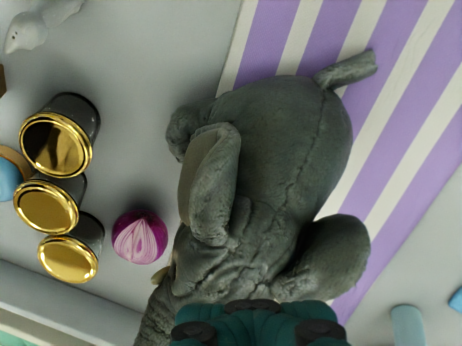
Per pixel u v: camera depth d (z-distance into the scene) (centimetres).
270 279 38.7
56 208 61.1
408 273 60.1
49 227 63.6
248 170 42.0
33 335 80.4
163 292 44.1
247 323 20.1
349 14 44.6
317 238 40.0
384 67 46.4
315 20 45.8
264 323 20.0
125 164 62.7
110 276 76.8
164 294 44.0
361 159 52.7
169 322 43.4
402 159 51.3
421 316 62.5
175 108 55.9
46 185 59.6
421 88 46.6
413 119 48.5
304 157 41.6
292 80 45.5
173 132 50.9
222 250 38.3
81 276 67.7
